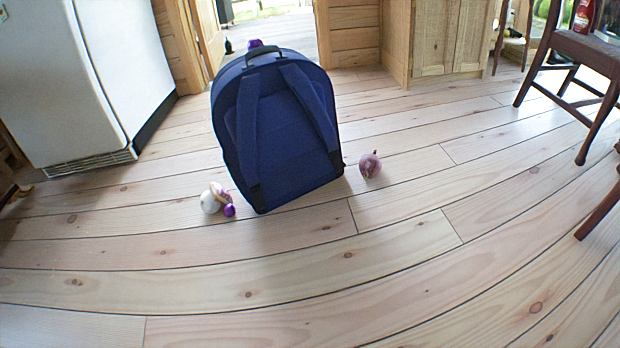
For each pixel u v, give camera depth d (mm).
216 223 566
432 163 831
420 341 364
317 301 430
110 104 586
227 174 737
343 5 1397
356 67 1608
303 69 528
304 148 609
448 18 1164
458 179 764
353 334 374
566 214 611
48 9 277
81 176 573
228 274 447
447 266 512
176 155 794
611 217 571
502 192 709
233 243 523
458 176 776
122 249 404
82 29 417
